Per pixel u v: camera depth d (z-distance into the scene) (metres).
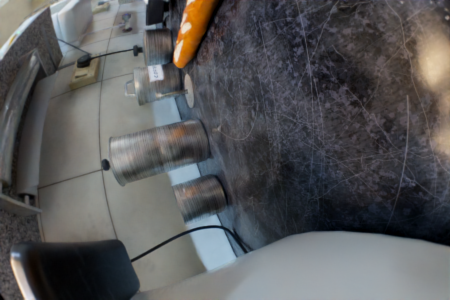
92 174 0.284
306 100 0.085
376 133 0.054
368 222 0.061
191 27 0.151
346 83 0.061
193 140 0.240
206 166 0.305
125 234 0.257
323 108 0.077
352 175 0.069
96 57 0.378
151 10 0.303
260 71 0.112
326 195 0.086
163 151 0.221
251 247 0.213
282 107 0.103
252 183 0.164
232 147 0.185
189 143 0.237
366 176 0.062
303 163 0.098
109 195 0.280
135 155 0.203
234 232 0.263
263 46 0.101
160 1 0.292
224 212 0.282
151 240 0.270
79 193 0.254
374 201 0.058
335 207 0.081
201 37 0.172
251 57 0.115
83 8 0.375
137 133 0.221
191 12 0.131
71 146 0.287
